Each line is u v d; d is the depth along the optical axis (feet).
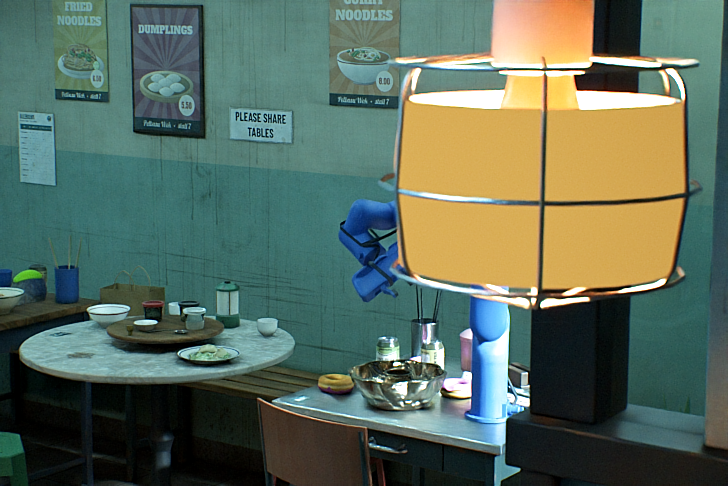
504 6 2.281
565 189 2.146
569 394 3.888
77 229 20.494
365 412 12.984
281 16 18.016
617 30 3.737
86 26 19.871
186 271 19.444
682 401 15.655
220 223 19.002
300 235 18.284
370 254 13.181
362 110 17.511
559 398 3.907
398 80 17.150
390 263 13.107
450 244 2.221
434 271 2.252
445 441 12.341
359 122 17.558
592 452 3.797
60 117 20.397
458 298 17.081
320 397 13.470
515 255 2.175
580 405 3.874
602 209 2.164
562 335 3.877
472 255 2.201
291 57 18.009
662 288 2.241
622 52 3.773
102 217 20.191
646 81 15.423
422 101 2.451
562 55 2.266
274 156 18.357
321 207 18.043
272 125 18.293
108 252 20.213
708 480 3.626
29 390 21.470
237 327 16.345
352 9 17.390
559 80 2.301
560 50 2.264
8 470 15.032
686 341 15.540
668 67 2.170
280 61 18.113
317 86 17.842
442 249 2.234
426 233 2.256
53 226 20.755
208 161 18.982
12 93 20.870
